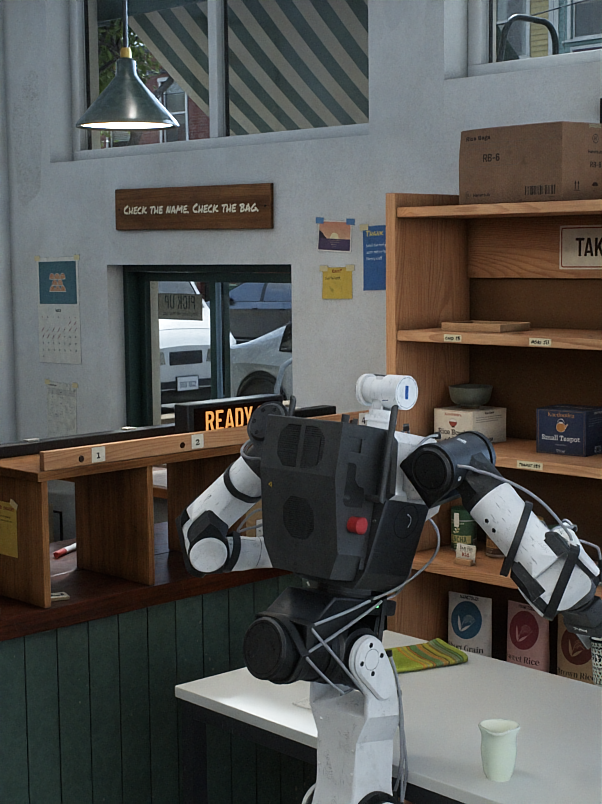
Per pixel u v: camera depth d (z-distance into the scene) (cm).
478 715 313.9
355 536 260.1
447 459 251.1
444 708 318.9
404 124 431.7
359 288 450.4
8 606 334.3
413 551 270.3
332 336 460.5
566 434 374.6
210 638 374.3
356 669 265.2
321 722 277.7
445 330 393.3
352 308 453.2
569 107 389.6
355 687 269.9
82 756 347.1
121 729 355.3
